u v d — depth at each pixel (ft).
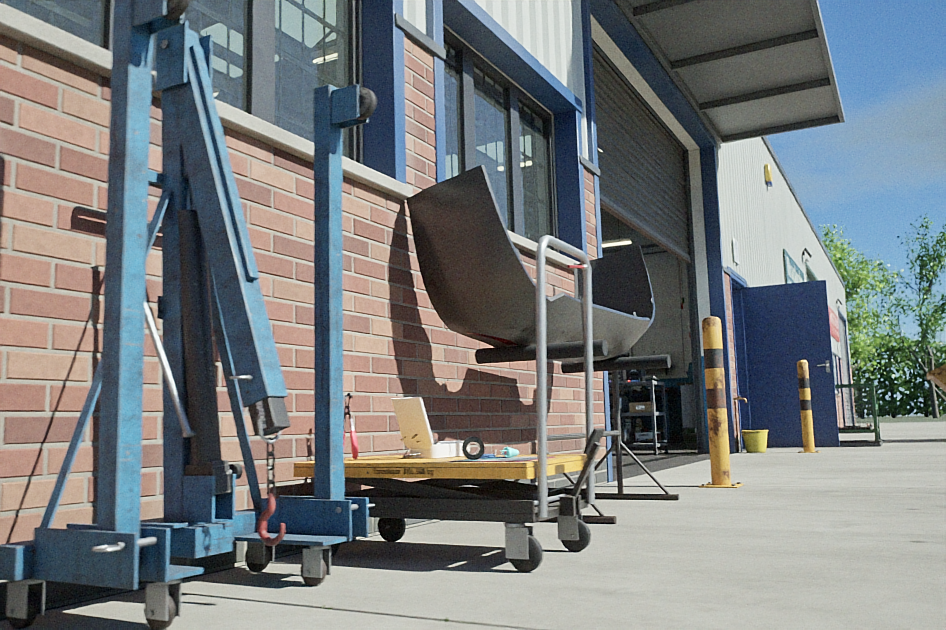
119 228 5.566
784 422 34.205
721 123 31.413
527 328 11.164
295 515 7.370
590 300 8.672
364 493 8.437
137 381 5.534
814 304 34.118
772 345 34.739
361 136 11.597
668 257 48.743
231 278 6.535
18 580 5.497
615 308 15.431
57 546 5.481
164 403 6.749
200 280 6.806
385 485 8.191
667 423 45.713
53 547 5.499
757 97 28.411
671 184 30.494
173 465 6.629
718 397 16.102
